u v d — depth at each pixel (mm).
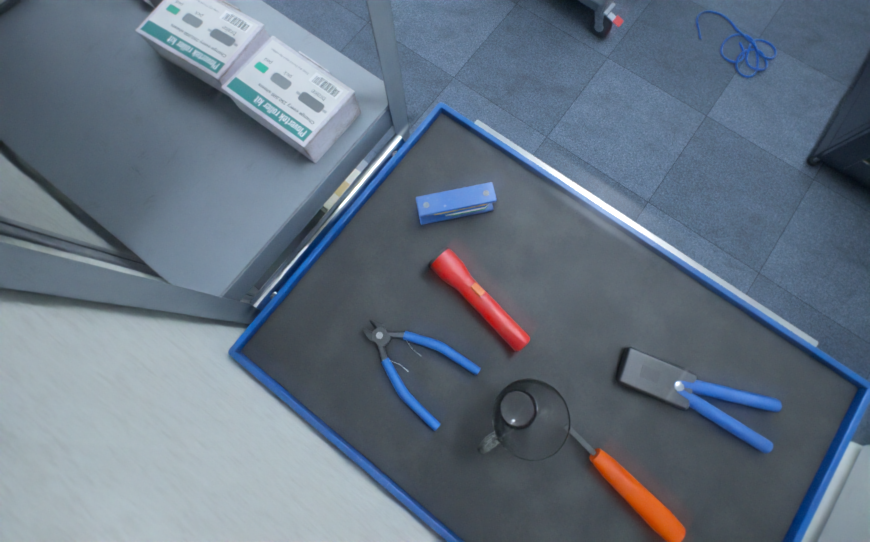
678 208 1542
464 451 463
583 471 457
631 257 515
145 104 597
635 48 1711
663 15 1749
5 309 287
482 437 467
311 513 322
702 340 490
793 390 475
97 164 575
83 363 293
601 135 1618
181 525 226
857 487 727
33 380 246
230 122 589
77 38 626
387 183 542
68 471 207
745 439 452
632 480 435
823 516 751
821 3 1754
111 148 581
